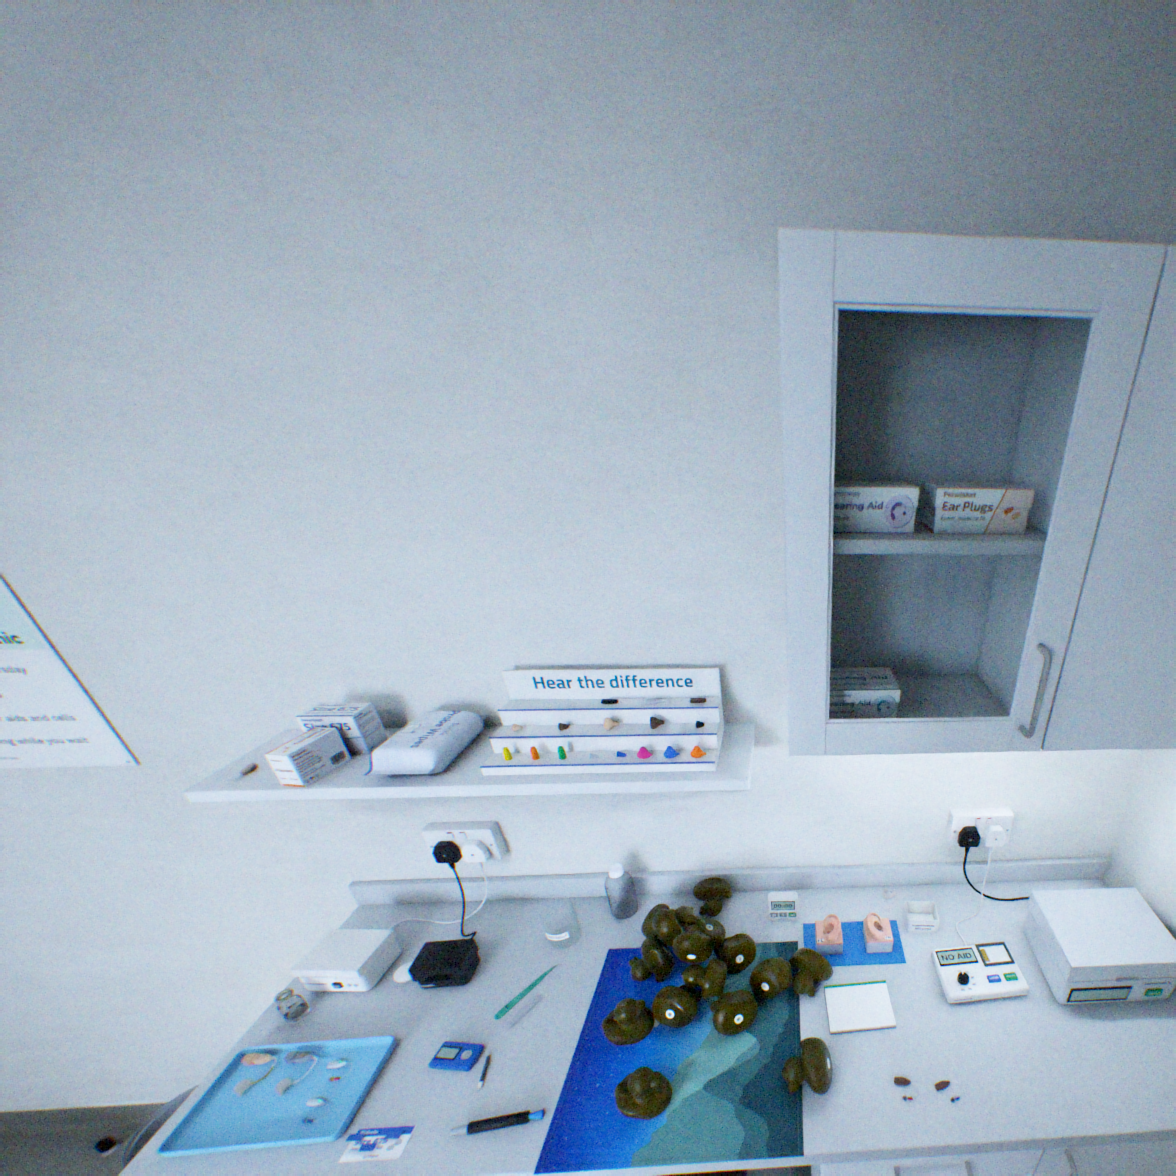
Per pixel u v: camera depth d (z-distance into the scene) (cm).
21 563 90.2
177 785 112.7
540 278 76.5
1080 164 74.2
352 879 128.1
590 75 67.2
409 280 75.7
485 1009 107.1
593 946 120.5
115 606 94.5
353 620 98.3
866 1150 87.4
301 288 75.4
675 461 88.9
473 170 70.7
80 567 91.1
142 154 68.1
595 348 80.8
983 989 109.9
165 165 68.7
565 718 101.3
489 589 97.1
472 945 113.1
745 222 74.9
